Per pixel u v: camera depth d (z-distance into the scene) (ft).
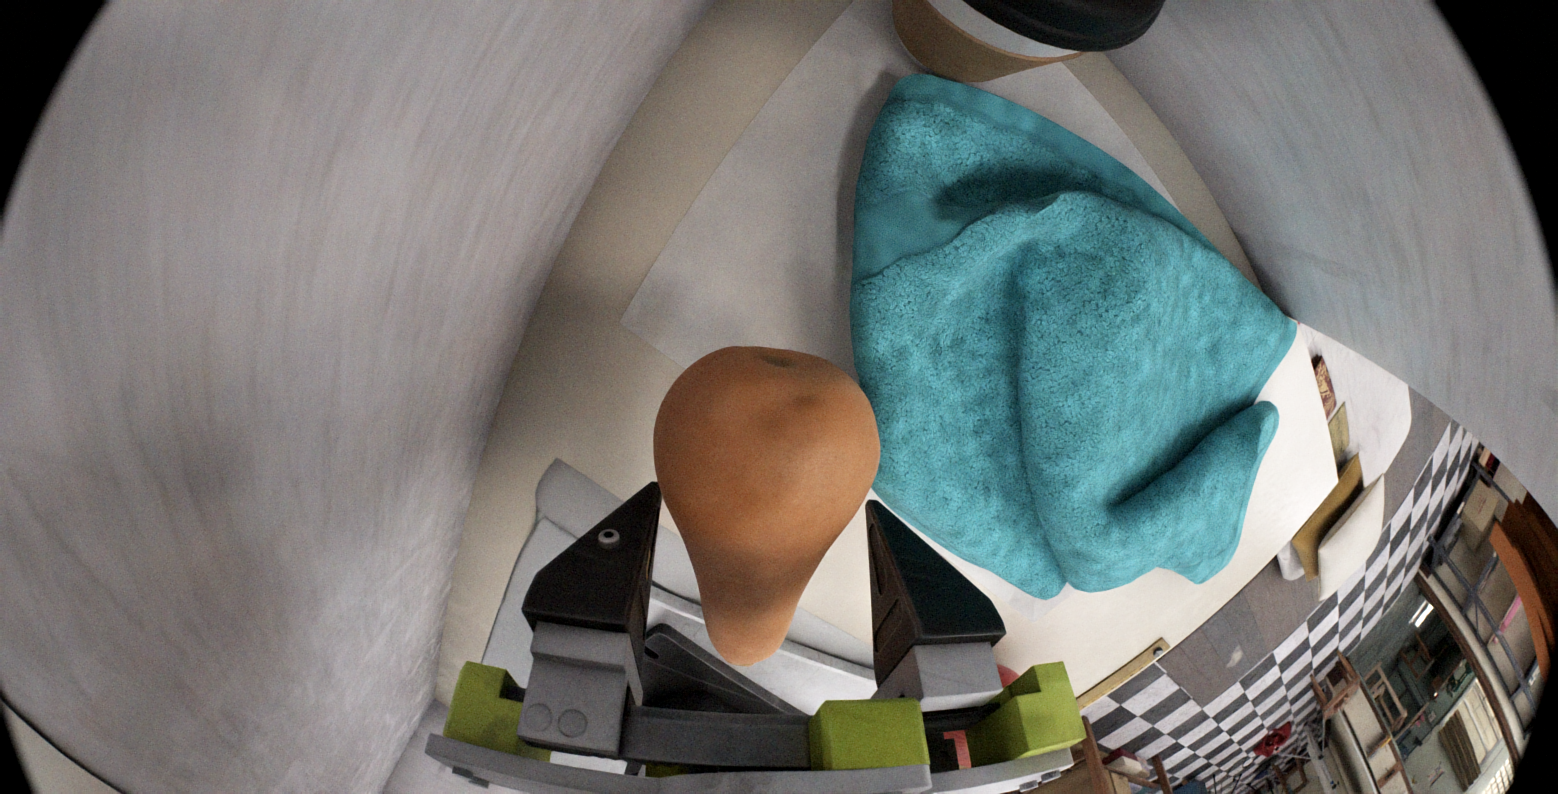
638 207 0.579
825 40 0.443
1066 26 0.182
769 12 0.429
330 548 0.399
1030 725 0.310
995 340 0.589
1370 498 2.105
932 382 0.608
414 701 1.151
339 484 0.374
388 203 0.246
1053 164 0.459
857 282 0.518
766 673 0.967
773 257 0.599
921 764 0.271
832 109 0.491
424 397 0.484
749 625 0.506
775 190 0.554
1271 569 3.707
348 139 0.170
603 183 0.564
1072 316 0.467
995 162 0.454
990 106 0.407
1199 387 0.564
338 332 0.273
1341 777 5.466
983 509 0.677
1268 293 0.467
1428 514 2.684
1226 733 5.878
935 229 0.436
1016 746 0.311
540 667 0.314
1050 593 0.736
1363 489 2.345
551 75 0.312
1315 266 0.306
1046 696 0.329
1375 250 0.174
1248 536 0.718
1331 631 4.268
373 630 0.626
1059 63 0.404
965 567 0.823
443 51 0.187
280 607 0.318
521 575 0.976
